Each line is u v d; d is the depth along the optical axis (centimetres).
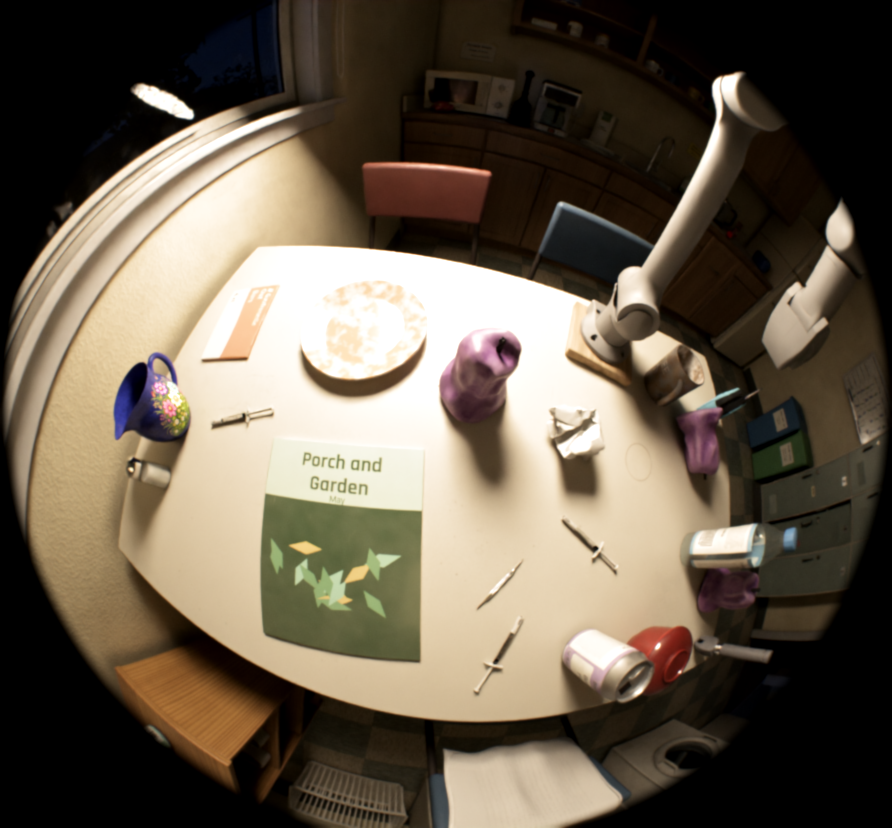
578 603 25.7
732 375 157.4
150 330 27.5
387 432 33.0
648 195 91.1
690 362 34.6
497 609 25.3
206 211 29.9
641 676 12.2
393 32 31.9
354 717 53.8
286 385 34.1
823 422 58.1
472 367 26.0
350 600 23.8
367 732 50.1
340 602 23.5
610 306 34.8
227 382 33.2
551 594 26.2
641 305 27.6
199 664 23.1
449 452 32.8
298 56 20.0
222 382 33.1
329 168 62.2
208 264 37.1
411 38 41.9
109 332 17.9
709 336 166.1
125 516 20.4
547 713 17.8
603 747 39.8
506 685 20.4
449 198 64.0
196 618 17.9
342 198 78.8
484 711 18.4
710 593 22.4
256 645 18.9
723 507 31.9
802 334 12.2
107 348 18.2
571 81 68.5
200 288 37.4
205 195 27.4
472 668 21.6
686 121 54.4
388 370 34.2
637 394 39.6
